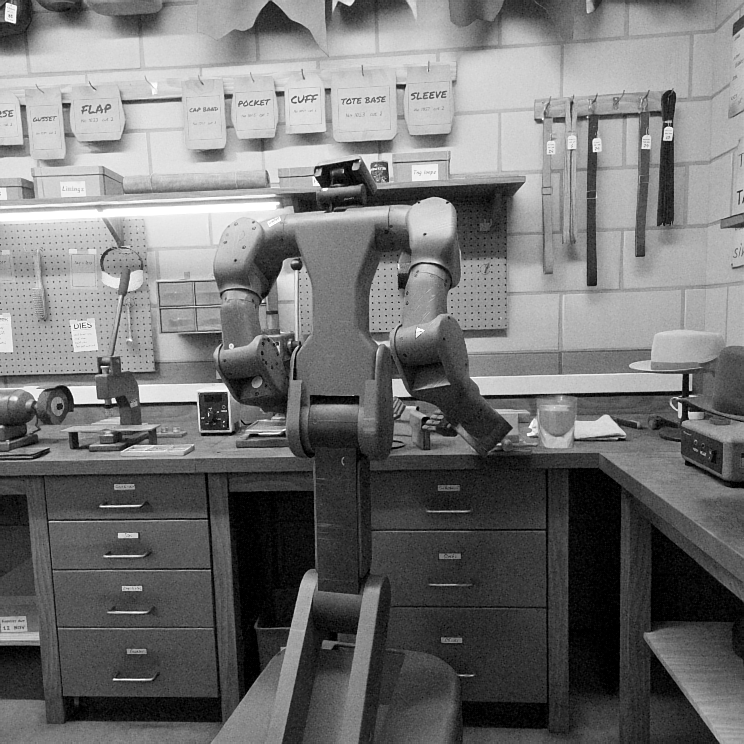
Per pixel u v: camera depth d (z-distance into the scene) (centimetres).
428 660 149.3
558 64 208.1
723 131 198.6
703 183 209.0
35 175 204.7
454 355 107.7
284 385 132.7
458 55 210.1
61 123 218.2
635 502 147.6
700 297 213.2
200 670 179.3
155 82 216.4
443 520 168.9
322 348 127.6
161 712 188.7
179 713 187.9
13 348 231.0
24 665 217.8
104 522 176.2
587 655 212.1
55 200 203.5
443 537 169.4
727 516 109.0
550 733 173.9
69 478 175.5
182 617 177.8
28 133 223.9
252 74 213.9
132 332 227.0
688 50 204.7
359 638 122.0
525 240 215.3
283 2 201.6
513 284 217.3
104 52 218.5
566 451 162.4
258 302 131.3
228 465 167.9
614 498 223.4
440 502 168.4
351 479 126.4
